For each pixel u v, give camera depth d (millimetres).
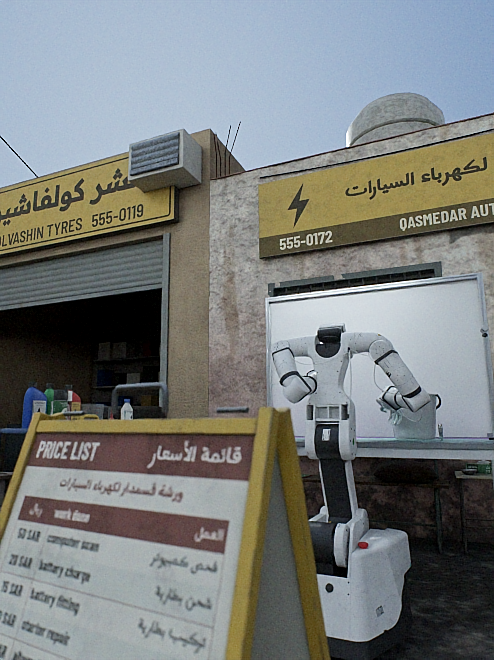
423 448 2160
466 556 3082
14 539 769
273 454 607
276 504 687
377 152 4215
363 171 4162
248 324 4457
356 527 1889
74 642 626
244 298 4516
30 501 788
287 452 651
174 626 564
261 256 4433
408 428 2604
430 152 3951
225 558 569
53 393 2420
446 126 4007
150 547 630
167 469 671
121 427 747
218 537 585
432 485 3218
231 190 4774
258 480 584
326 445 2057
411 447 2181
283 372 2147
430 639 1919
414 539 3530
